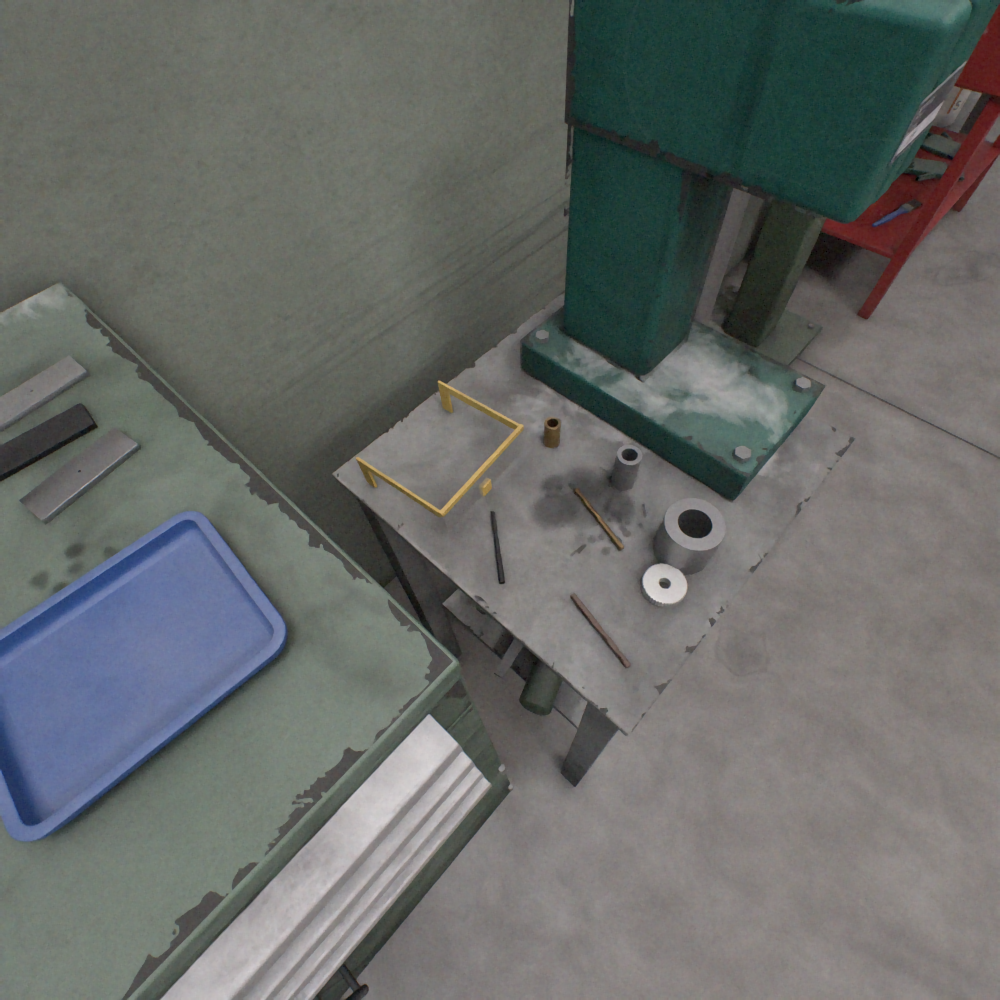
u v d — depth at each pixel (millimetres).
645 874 1050
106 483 393
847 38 316
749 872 1045
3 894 267
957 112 2055
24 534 374
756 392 619
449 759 326
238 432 783
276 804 282
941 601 1298
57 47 439
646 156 452
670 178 450
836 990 952
